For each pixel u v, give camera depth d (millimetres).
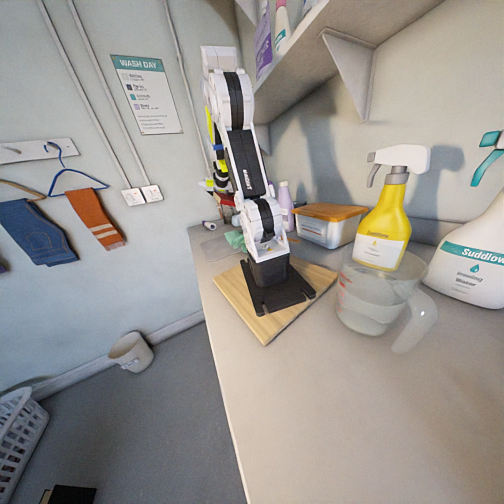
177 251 1040
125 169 760
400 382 162
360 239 342
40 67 530
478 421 127
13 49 487
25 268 710
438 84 298
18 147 566
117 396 915
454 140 306
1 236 636
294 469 123
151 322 1141
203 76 272
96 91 620
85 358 1003
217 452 662
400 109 361
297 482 117
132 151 737
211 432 723
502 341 176
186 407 825
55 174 651
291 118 663
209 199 1013
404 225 275
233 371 199
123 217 829
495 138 169
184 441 707
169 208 921
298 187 775
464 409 135
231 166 273
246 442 141
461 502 96
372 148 441
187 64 722
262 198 283
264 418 155
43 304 793
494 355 166
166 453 677
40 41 508
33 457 700
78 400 918
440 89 298
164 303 1135
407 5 256
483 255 198
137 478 618
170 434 735
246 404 167
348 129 479
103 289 908
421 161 228
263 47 500
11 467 660
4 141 552
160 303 1120
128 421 799
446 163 327
